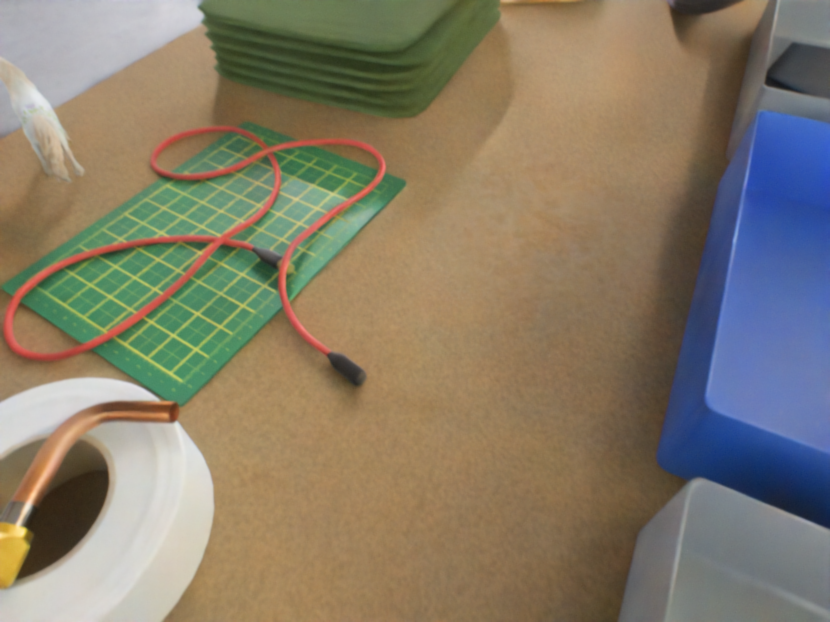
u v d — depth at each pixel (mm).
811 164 476
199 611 295
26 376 395
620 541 314
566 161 554
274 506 331
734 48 708
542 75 671
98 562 262
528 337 411
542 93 643
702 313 368
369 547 315
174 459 295
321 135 593
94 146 587
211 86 667
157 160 568
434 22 579
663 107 618
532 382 385
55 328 424
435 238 483
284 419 369
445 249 474
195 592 301
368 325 421
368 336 414
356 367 381
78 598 251
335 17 579
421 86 607
